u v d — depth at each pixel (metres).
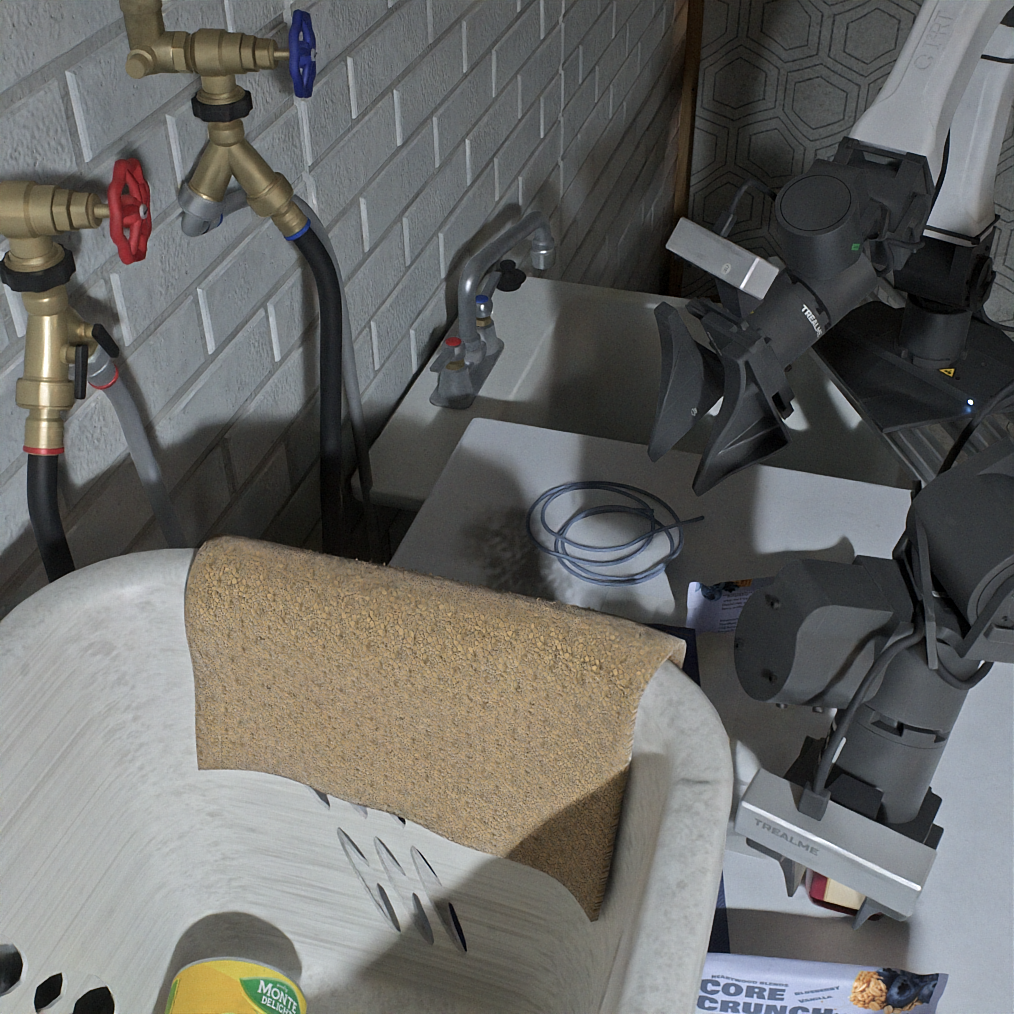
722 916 0.881
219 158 0.944
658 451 1.053
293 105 1.249
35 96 0.880
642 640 0.632
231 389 1.220
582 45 2.218
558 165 2.214
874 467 1.766
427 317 1.706
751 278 0.915
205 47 0.894
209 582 0.675
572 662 0.631
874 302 1.408
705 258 0.946
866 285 0.999
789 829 0.634
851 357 1.344
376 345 1.554
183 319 1.115
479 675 0.646
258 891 0.790
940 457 1.223
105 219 0.979
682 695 0.619
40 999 0.927
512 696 0.648
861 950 0.863
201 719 0.720
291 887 0.782
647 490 1.240
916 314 1.290
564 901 0.713
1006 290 3.077
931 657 0.637
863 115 1.028
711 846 0.554
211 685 0.707
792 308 0.985
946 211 1.201
